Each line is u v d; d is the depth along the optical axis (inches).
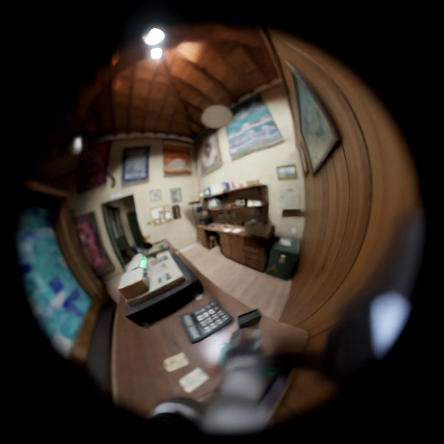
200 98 26.57
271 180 50.35
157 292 10.03
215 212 104.70
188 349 4.35
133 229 124.33
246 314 7.60
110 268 40.72
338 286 3.05
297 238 47.71
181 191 97.68
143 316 6.49
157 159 67.22
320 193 13.08
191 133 75.38
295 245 41.96
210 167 84.88
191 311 11.23
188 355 3.42
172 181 87.19
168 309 10.09
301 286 18.19
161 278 12.49
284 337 4.16
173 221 95.91
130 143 36.37
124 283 6.86
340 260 4.30
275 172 46.09
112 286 33.79
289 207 44.68
